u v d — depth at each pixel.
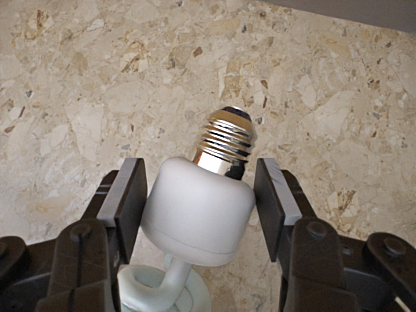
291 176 0.104
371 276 0.067
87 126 0.233
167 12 0.267
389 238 0.069
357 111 0.240
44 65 0.249
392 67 0.253
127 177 0.094
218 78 0.248
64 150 0.227
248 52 0.255
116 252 0.079
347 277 0.069
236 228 0.099
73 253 0.064
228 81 0.247
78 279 0.058
